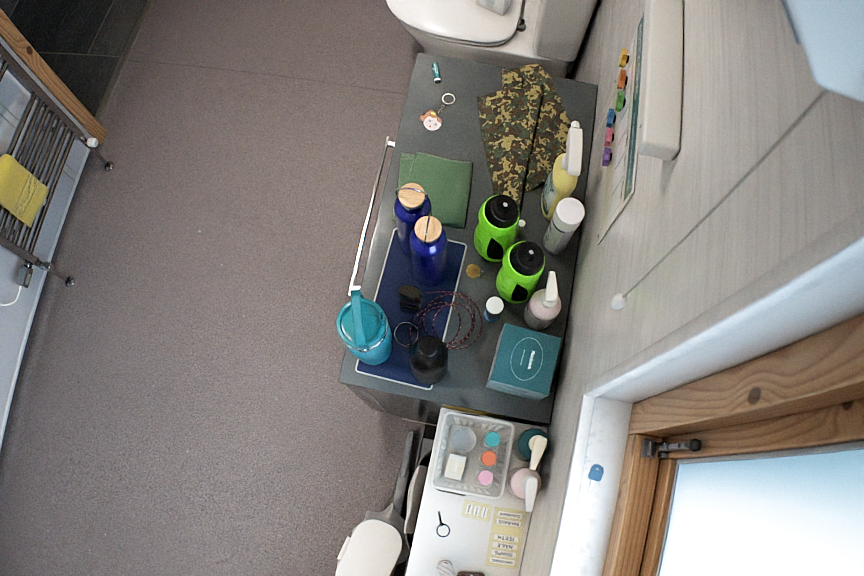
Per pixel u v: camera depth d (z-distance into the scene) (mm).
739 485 707
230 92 2479
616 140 1163
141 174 2403
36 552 2046
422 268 1289
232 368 2201
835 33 245
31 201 1916
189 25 2577
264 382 2186
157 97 2490
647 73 771
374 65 2486
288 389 2177
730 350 610
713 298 560
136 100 2491
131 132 2453
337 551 2039
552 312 1271
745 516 669
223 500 2089
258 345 2219
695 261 629
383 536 1772
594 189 1355
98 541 2059
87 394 2191
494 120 1503
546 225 1446
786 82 452
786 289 420
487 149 1492
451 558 1301
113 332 2247
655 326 731
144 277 2295
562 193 1308
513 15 2010
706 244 604
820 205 380
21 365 2176
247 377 2192
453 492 1279
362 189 2352
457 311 1397
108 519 2079
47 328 2259
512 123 1488
